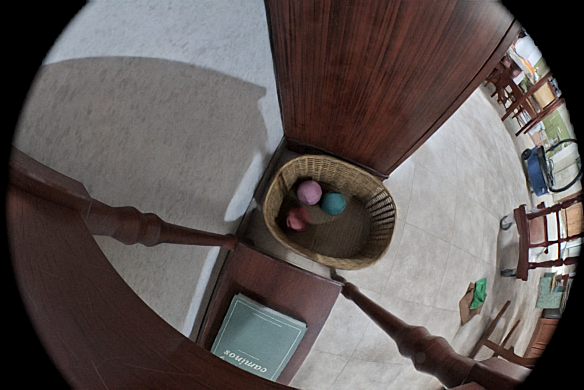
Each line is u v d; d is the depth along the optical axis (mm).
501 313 386
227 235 422
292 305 395
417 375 446
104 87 73
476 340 437
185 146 234
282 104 467
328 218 652
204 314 513
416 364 93
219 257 516
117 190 140
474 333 457
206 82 207
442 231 620
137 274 198
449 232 616
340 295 585
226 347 336
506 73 557
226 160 368
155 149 180
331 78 320
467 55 112
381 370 483
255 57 276
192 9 98
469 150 719
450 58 141
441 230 621
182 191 267
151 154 176
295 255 627
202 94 214
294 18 201
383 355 505
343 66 277
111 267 52
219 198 402
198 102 215
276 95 453
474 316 489
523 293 426
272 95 431
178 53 133
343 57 257
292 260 623
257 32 231
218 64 206
